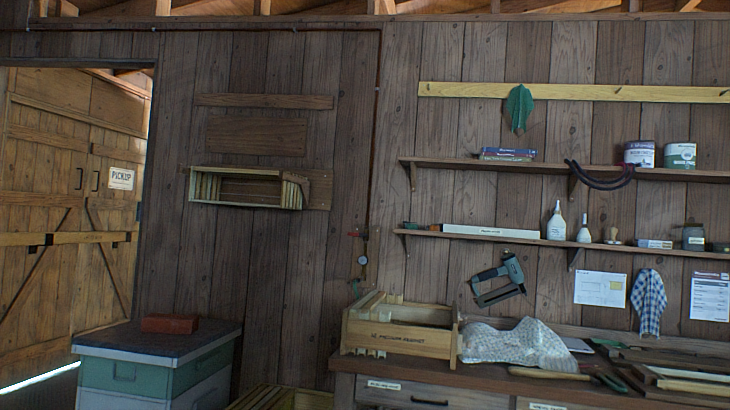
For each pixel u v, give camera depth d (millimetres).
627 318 2010
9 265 3049
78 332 3640
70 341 3590
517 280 2025
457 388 1459
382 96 2259
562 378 1470
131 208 4135
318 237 2279
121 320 4110
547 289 2075
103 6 3012
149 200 2457
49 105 3178
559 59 2119
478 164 1957
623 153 2049
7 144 2980
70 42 2598
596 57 2092
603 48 2088
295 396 2158
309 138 2315
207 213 2392
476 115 2173
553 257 2078
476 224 2146
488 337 1680
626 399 1352
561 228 1959
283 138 2329
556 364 1607
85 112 3488
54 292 3413
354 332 1553
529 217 2106
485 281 2125
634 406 1347
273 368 2284
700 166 1991
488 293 2063
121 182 4021
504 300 2106
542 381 1439
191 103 2443
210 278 2370
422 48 2237
